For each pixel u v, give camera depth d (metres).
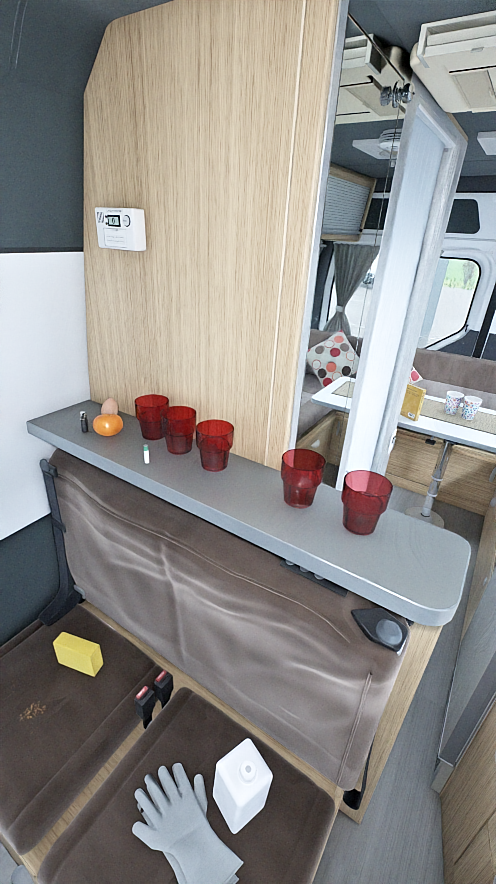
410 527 0.741
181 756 0.949
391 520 0.757
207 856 0.781
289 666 0.821
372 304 1.074
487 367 2.560
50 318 0.995
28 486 1.135
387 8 0.655
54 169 0.847
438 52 0.707
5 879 1.080
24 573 1.212
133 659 1.155
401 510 2.604
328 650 0.705
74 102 0.817
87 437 0.992
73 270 0.991
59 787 0.899
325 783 1.006
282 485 0.844
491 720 1.033
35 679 1.088
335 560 0.658
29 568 1.222
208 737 0.985
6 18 0.647
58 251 0.936
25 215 0.843
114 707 1.051
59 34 0.711
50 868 0.790
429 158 1.231
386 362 1.548
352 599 0.723
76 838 0.826
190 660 1.103
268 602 0.750
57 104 0.794
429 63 0.747
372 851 1.161
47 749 0.950
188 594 0.916
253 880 0.776
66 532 1.216
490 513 2.329
